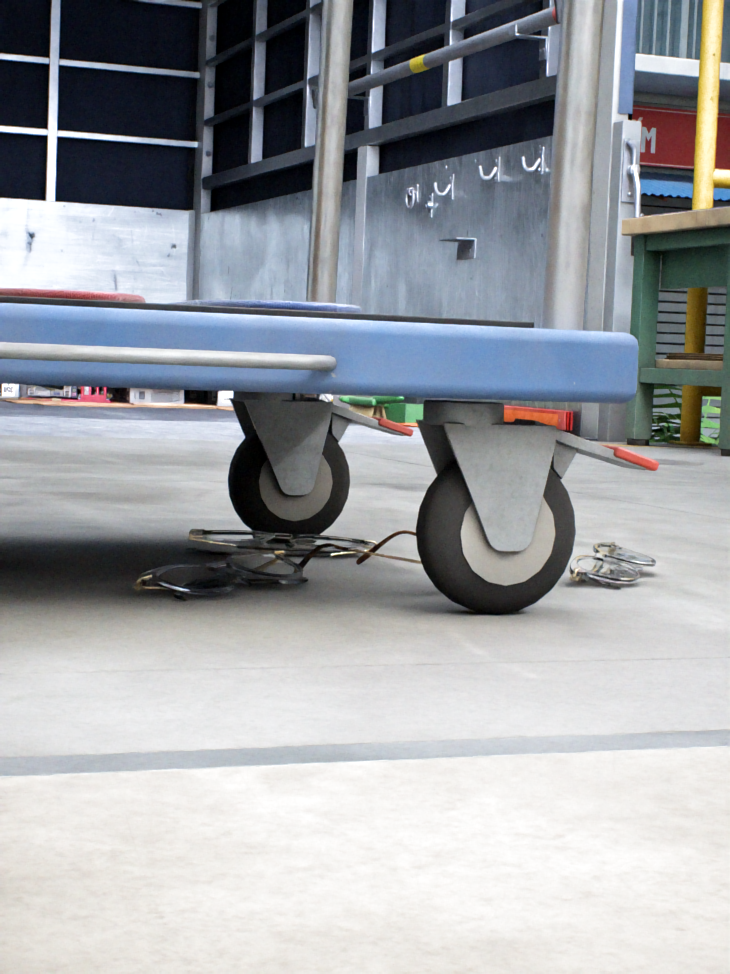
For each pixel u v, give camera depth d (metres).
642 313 3.662
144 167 7.025
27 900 0.500
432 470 2.558
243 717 0.764
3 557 1.305
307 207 5.803
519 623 1.074
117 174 6.997
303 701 0.804
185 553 1.377
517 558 1.097
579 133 1.074
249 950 0.466
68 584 1.170
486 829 0.596
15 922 0.481
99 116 6.953
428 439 1.111
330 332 0.990
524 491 1.091
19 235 6.823
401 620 1.067
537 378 1.035
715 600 1.220
